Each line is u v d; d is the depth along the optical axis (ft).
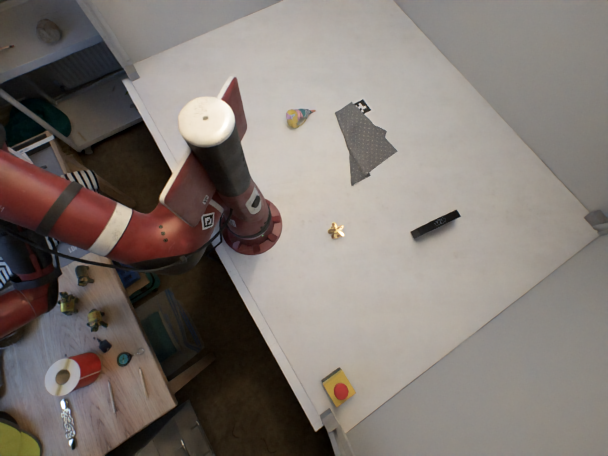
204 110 1.363
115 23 3.327
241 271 3.119
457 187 3.499
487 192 3.494
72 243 1.699
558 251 3.315
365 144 3.613
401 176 3.513
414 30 4.189
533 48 3.121
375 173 3.512
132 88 3.742
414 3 4.070
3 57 4.391
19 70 4.317
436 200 3.440
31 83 5.721
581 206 3.487
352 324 3.006
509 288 3.173
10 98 4.574
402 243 3.274
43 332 3.212
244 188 1.971
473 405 2.070
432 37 4.097
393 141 3.649
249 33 4.060
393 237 3.290
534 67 3.203
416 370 2.904
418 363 2.923
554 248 3.323
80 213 1.639
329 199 3.393
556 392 1.756
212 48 3.962
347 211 3.359
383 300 3.087
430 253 3.253
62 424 2.973
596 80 2.809
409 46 4.100
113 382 3.098
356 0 4.316
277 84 3.831
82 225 1.649
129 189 6.306
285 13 4.191
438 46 4.088
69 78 6.157
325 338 2.958
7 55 4.404
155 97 3.704
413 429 2.215
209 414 5.157
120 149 6.570
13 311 2.097
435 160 3.593
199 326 5.566
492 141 3.702
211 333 5.539
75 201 1.634
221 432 5.085
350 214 3.350
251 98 3.754
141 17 3.422
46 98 6.117
